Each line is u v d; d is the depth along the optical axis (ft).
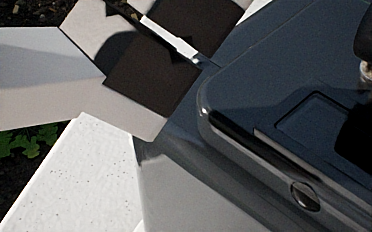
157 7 0.336
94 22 0.362
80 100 0.337
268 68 0.444
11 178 3.962
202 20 0.354
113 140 0.884
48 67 0.335
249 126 0.411
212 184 0.429
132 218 0.803
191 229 0.487
